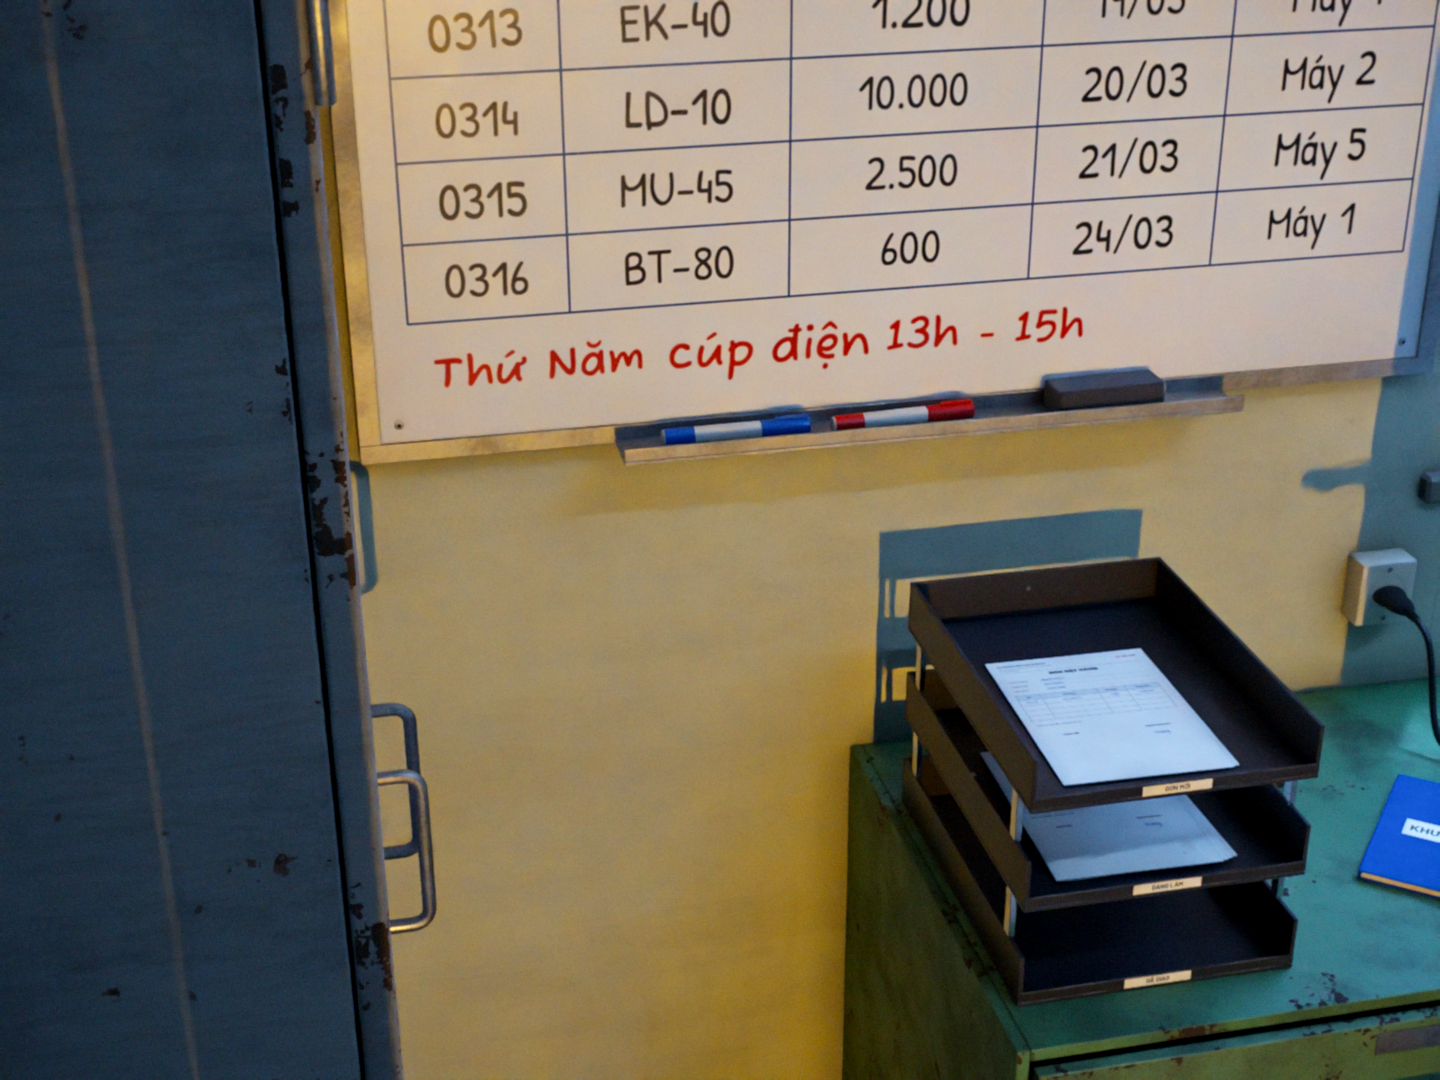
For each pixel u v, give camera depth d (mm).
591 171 1760
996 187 1848
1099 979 1720
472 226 1758
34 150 753
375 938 928
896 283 1865
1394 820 1931
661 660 1996
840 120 1790
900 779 2023
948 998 1819
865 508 1976
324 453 828
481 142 1730
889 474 1966
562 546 1923
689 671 2008
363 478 1851
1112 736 1712
